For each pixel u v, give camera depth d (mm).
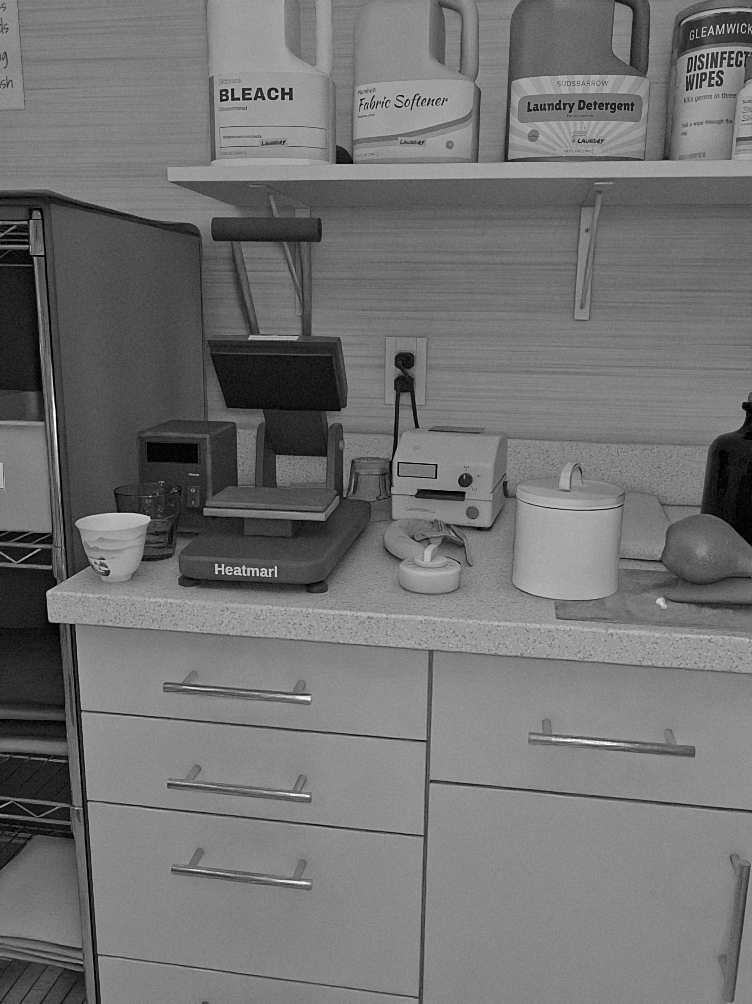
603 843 968
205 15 1412
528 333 1442
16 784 1732
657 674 916
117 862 1077
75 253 1036
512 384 1464
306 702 939
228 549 1000
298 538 1052
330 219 1452
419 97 1159
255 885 1053
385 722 978
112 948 1107
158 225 1268
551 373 1450
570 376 1446
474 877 1003
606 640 880
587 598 959
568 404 1457
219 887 1061
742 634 868
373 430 1519
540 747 955
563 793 968
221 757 1021
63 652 1109
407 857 1011
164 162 1475
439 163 1132
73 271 1033
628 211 1377
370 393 1506
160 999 1113
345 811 1011
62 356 1018
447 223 1424
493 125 1380
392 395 1495
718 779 930
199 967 1097
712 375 1411
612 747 895
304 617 927
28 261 1469
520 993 1027
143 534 999
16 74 1480
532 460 1465
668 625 888
